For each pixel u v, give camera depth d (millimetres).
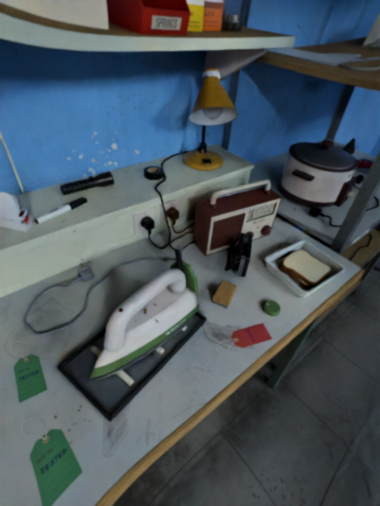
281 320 715
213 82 814
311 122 1515
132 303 522
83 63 704
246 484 1162
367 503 1189
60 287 731
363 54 1016
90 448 486
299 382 1490
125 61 761
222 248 874
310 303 763
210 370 605
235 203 815
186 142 1050
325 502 1163
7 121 673
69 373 567
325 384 1492
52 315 669
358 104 1740
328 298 783
